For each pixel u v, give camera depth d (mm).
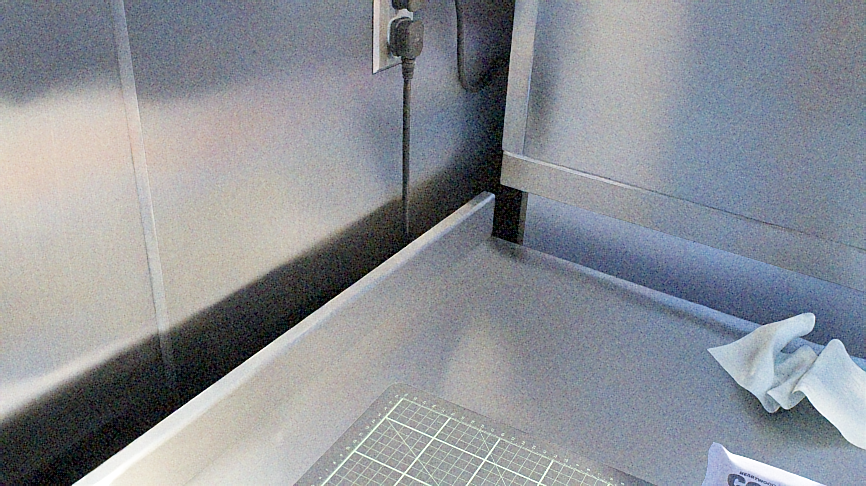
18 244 532
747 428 736
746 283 933
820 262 865
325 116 774
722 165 882
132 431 676
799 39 791
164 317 665
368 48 801
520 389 770
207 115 642
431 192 1006
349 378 774
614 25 885
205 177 661
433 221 1034
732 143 866
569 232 1036
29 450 590
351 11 760
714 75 848
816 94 802
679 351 835
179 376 706
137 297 636
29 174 523
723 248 919
